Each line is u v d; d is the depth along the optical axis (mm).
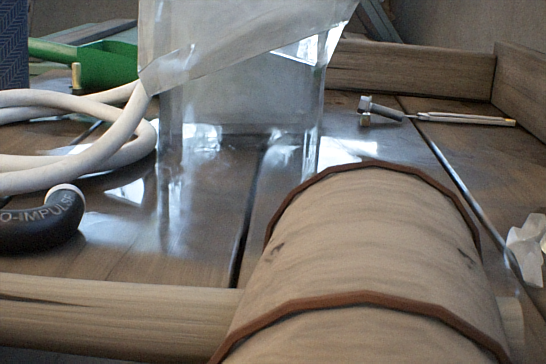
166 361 215
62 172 441
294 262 183
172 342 210
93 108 617
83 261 347
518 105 764
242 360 146
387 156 587
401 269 166
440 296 159
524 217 458
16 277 232
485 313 169
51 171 437
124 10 2538
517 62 774
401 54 860
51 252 354
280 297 165
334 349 136
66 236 356
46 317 218
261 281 189
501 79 835
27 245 340
